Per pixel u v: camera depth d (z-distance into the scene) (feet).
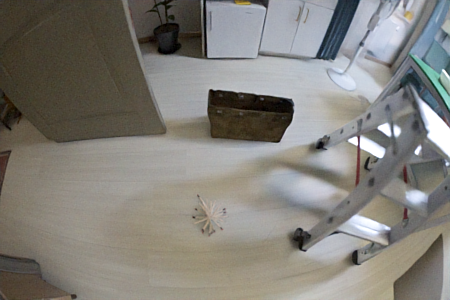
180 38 5.562
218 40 4.325
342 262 2.568
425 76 2.065
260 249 2.715
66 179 2.964
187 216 2.913
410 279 2.083
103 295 2.015
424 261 2.220
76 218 2.623
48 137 3.299
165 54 5.036
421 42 3.598
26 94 1.813
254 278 2.474
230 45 4.498
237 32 4.141
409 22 3.637
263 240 2.790
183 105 4.032
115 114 2.901
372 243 2.120
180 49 5.185
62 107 2.416
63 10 1.043
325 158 3.598
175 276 2.411
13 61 1.142
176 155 3.434
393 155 1.302
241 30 4.091
